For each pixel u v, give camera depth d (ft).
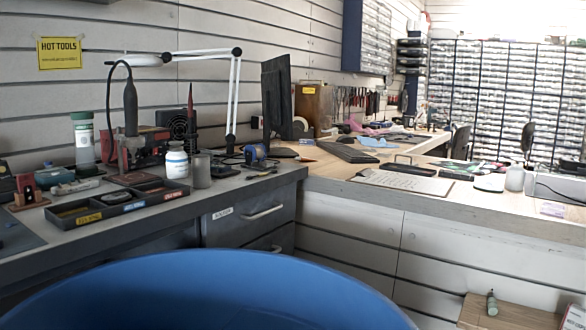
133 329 2.241
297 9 6.460
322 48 7.440
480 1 12.440
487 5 12.360
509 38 11.830
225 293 2.441
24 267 1.569
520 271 3.004
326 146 5.503
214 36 4.923
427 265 3.514
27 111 3.045
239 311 2.418
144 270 2.228
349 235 3.958
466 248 3.262
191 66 4.686
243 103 5.700
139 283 2.222
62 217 2.063
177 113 4.022
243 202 3.070
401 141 6.678
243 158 4.017
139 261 2.199
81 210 2.200
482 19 12.561
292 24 6.414
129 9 3.749
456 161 5.086
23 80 2.955
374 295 1.892
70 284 1.866
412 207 3.380
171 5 4.213
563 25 10.818
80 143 2.986
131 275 2.180
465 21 12.962
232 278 2.416
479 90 12.794
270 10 5.827
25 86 2.983
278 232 3.607
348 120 8.198
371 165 4.566
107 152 3.454
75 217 1.931
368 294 1.931
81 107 3.521
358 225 3.870
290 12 6.355
